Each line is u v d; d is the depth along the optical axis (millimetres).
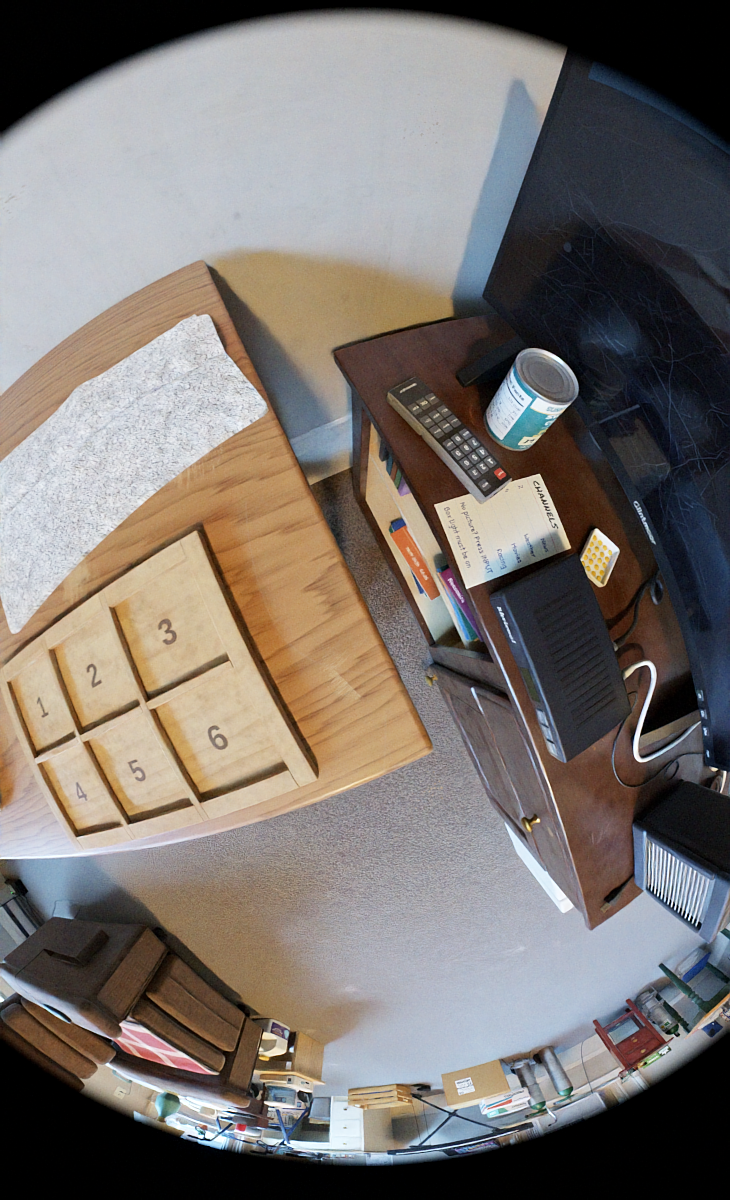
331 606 201
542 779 363
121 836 170
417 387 383
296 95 80
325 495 974
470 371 392
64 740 183
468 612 602
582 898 328
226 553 203
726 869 147
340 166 189
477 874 847
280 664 197
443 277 419
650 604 379
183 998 520
